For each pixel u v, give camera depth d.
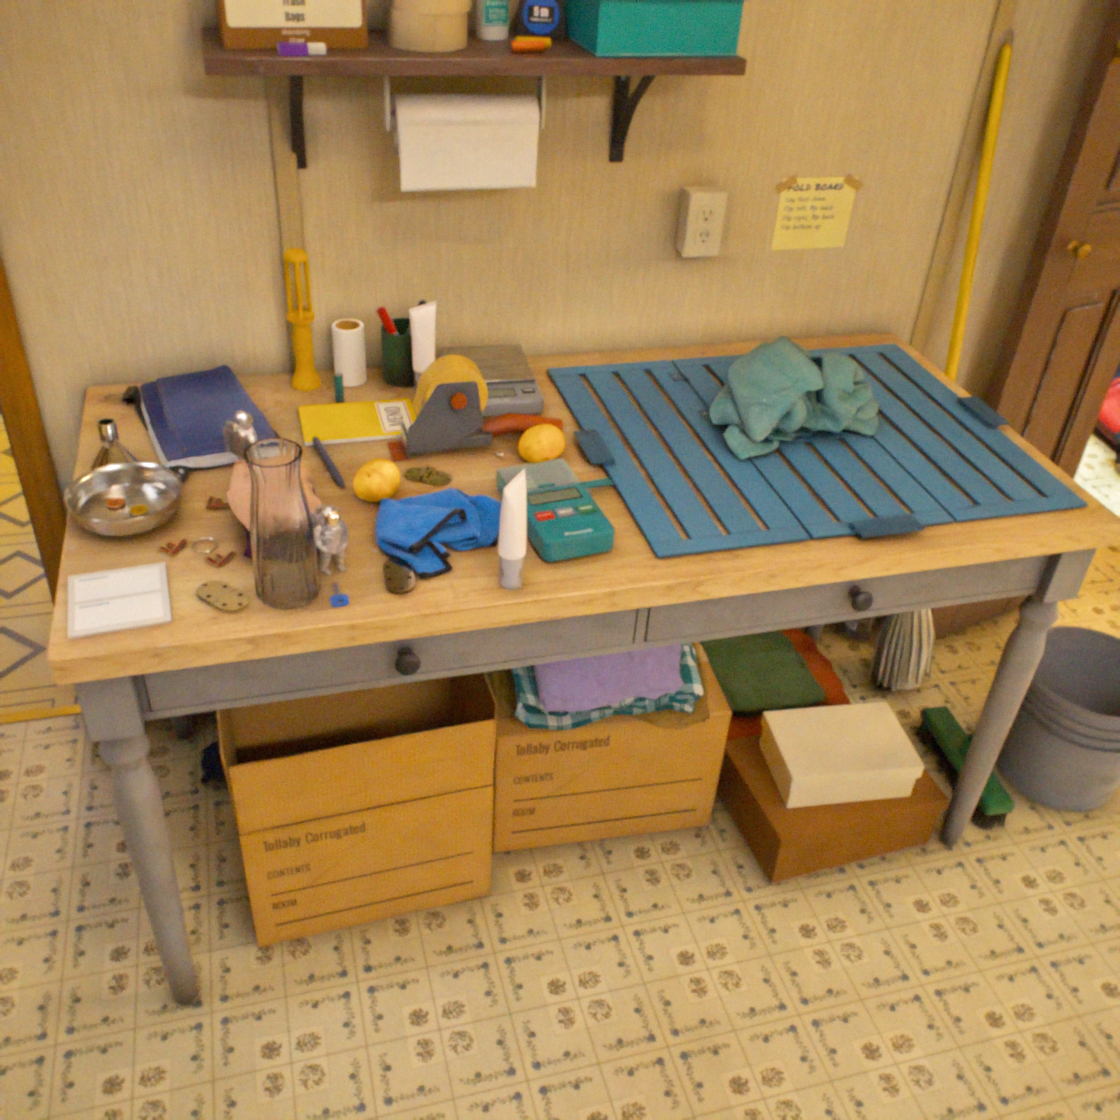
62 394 1.802
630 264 1.947
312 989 1.767
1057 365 2.234
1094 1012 1.817
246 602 1.350
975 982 1.850
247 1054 1.673
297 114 1.610
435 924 1.880
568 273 1.925
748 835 2.051
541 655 1.513
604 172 1.837
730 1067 1.701
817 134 1.902
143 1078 1.633
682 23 1.557
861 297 2.122
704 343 2.084
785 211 1.970
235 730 1.925
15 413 1.786
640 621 1.531
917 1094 1.684
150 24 1.533
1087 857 2.086
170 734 2.206
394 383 1.850
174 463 1.580
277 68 1.428
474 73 1.499
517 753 1.870
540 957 1.840
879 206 2.018
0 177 1.592
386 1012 1.742
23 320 1.717
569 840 2.033
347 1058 1.677
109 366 1.796
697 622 1.560
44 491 1.878
